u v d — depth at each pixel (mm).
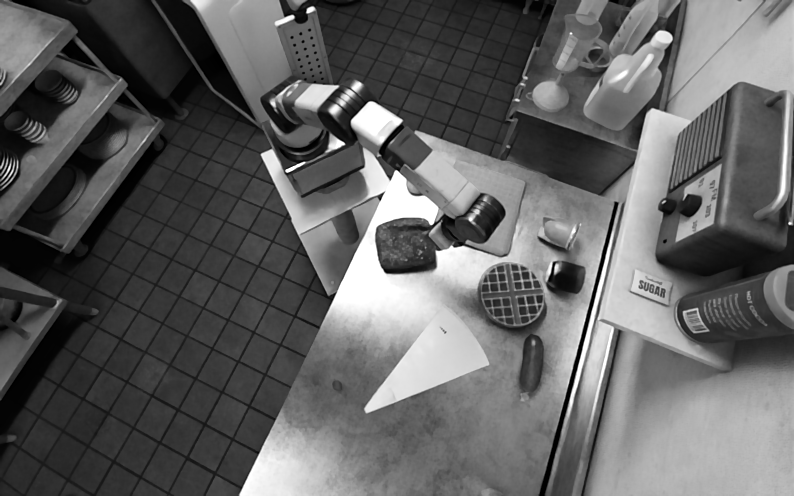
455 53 2486
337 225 1770
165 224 2105
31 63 1435
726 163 520
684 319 567
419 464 910
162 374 1828
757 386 509
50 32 1514
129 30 1802
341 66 2466
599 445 823
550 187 1159
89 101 1783
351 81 707
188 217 2114
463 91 2376
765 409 484
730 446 514
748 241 482
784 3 754
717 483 510
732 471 495
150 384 1813
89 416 1767
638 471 673
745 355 548
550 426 932
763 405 489
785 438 442
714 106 595
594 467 808
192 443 1721
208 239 2066
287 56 1010
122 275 2004
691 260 571
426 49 2502
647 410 714
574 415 918
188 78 2459
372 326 1025
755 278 465
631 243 632
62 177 1940
